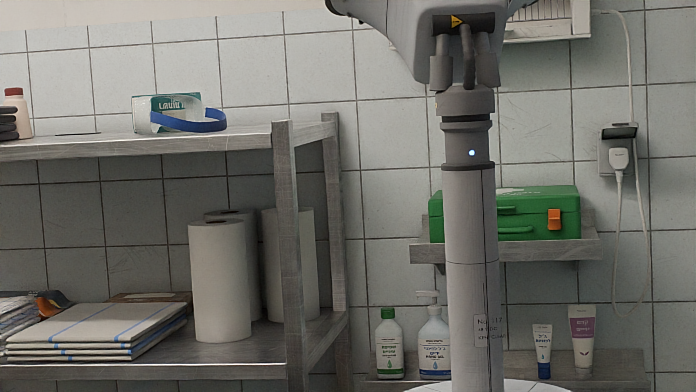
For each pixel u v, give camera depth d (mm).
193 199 2272
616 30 2068
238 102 2229
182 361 1855
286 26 2191
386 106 2171
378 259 2211
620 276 2121
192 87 2244
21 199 2348
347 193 2207
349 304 2234
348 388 2221
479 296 979
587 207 2118
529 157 2128
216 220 2035
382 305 2220
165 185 2281
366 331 2233
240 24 2209
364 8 1066
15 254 2366
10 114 2141
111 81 2277
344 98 2185
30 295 2287
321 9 2173
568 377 2088
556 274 2145
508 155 2135
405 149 2173
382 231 2202
